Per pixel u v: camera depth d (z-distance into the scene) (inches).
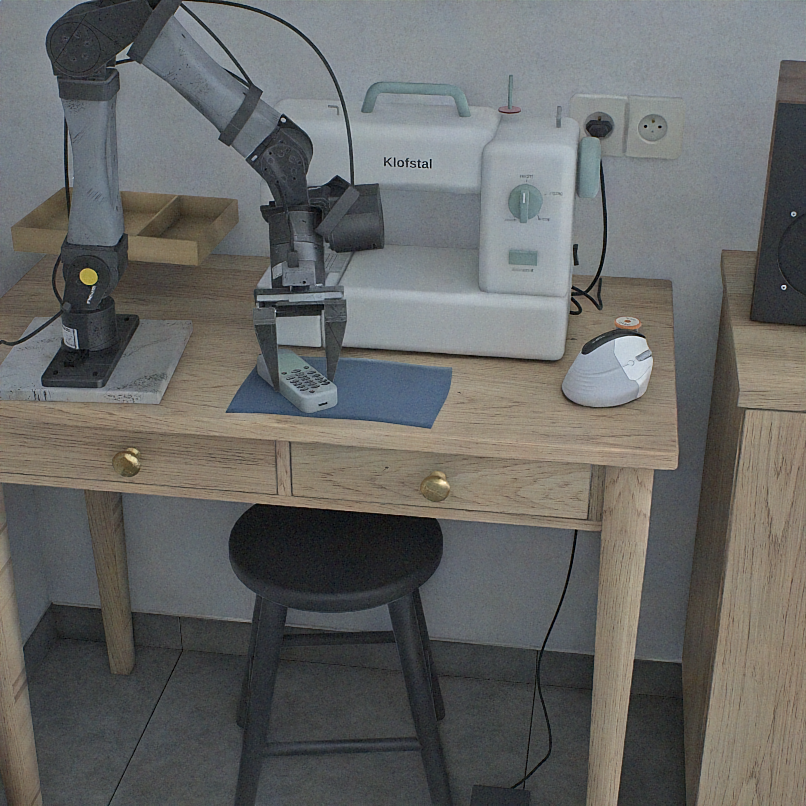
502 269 65.92
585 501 63.13
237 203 76.90
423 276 68.48
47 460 66.63
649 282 76.49
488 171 63.91
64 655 94.38
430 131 64.05
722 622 65.61
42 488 90.86
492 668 91.47
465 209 77.74
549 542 86.81
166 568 92.28
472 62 73.95
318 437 62.00
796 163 62.06
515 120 66.61
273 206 62.39
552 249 65.08
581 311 71.98
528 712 89.19
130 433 65.21
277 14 74.38
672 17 71.34
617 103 73.25
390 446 61.65
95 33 58.68
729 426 66.48
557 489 63.07
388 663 92.60
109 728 87.84
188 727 87.93
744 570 64.14
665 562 86.18
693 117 73.49
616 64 72.85
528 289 66.18
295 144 60.97
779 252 64.14
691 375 80.21
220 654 94.48
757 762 69.03
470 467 63.24
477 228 78.14
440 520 87.30
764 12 70.54
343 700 90.24
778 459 61.31
